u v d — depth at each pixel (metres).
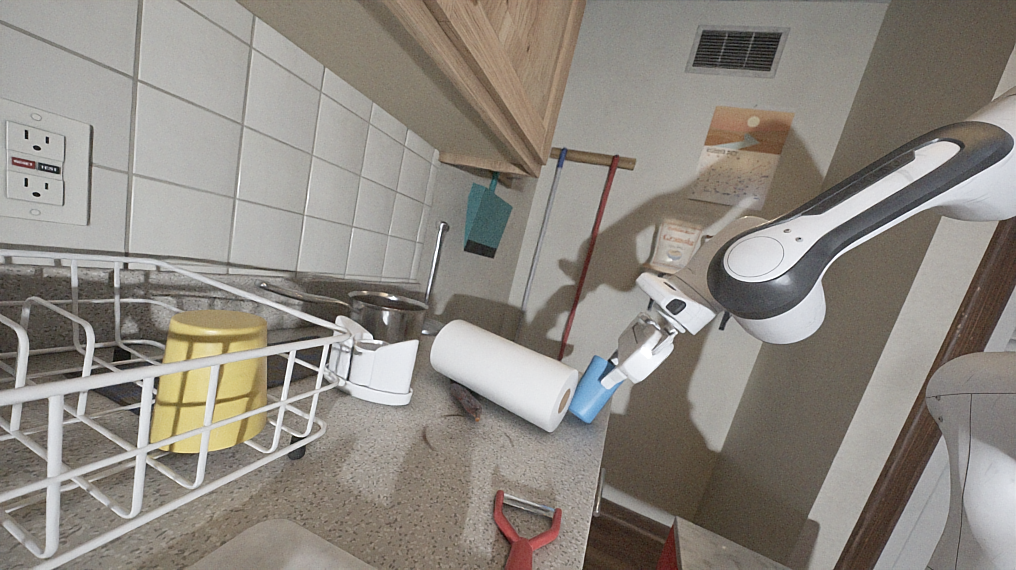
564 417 0.526
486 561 0.242
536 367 0.450
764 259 0.312
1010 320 0.682
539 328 1.675
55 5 0.302
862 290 0.860
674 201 1.427
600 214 1.469
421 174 0.838
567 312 1.621
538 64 0.589
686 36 1.359
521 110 0.577
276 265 0.567
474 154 0.822
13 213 0.311
